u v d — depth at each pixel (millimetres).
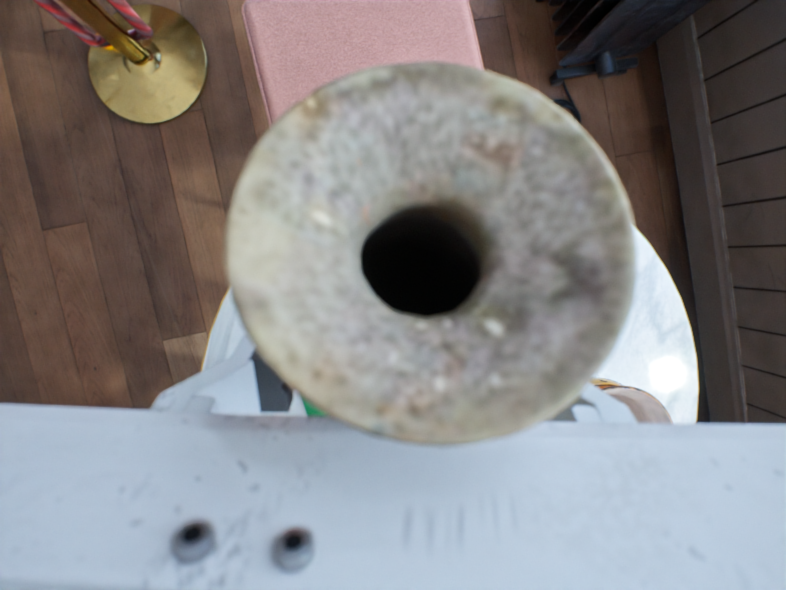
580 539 73
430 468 85
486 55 1360
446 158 90
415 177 91
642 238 663
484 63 1361
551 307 81
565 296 81
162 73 1259
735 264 1294
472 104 88
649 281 669
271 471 84
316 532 74
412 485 82
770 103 1080
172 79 1270
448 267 153
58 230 1311
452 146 90
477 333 82
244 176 79
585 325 77
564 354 75
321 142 84
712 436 93
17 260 1308
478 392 74
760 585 66
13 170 1288
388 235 118
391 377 76
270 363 71
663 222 1441
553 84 1360
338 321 80
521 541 73
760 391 1291
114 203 1316
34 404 1344
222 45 1304
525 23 1360
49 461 84
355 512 77
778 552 71
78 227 1314
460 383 76
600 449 90
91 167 1304
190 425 93
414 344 81
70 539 71
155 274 1341
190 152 1321
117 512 75
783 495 80
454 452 89
